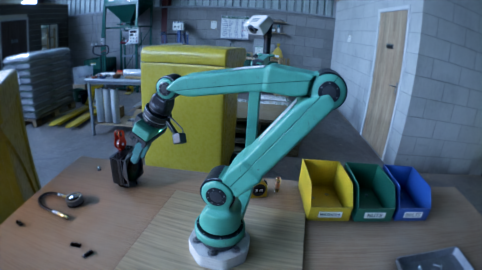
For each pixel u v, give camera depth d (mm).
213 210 630
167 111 595
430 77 2531
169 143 2418
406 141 2848
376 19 3579
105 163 1163
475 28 2199
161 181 1069
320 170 1072
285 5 6253
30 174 1216
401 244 741
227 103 2237
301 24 6121
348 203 894
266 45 987
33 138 3269
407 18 2617
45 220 739
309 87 489
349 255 718
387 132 3231
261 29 902
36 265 556
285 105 3871
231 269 657
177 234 770
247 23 941
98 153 3041
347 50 5082
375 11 3593
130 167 956
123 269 611
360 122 4261
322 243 774
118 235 747
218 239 633
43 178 2367
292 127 511
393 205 854
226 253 657
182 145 2386
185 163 2442
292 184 1108
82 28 6599
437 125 2723
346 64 5147
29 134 3389
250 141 822
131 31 5401
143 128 579
